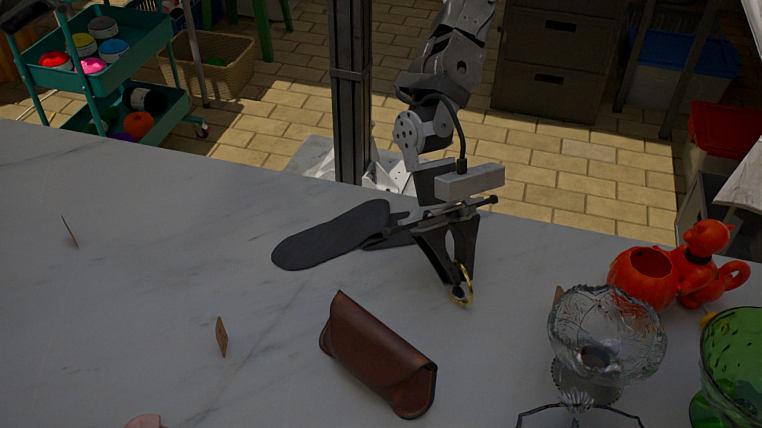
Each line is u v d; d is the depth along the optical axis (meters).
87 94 1.723
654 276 0.804
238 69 2.445
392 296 0.809
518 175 2.163
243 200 0.942
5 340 0.751
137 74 2.632
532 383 0.717
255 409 0.690
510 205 2.050
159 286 0.817
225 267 0.843
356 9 1.045
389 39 2.873
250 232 0.892
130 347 0.747
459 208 0.778
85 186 0.962
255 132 2.340
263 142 2.288
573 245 0.879
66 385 0.708
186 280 0.825
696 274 0.740
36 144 1.040
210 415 0.683
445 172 0.755
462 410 0.691
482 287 0.822
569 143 2.302
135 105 2.137
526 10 2.150
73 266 0.841
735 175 1.321
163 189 0.958
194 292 0.810
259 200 0.942
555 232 0.898
